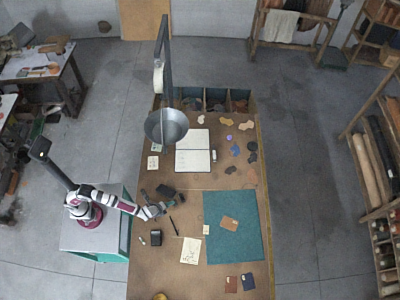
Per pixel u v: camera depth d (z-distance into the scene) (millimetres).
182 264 1356
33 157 900
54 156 2635
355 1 3030
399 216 1824
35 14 3276
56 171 1117
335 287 2012
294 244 2238
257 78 3350
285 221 2356
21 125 2843
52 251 2106
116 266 2088
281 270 2112
